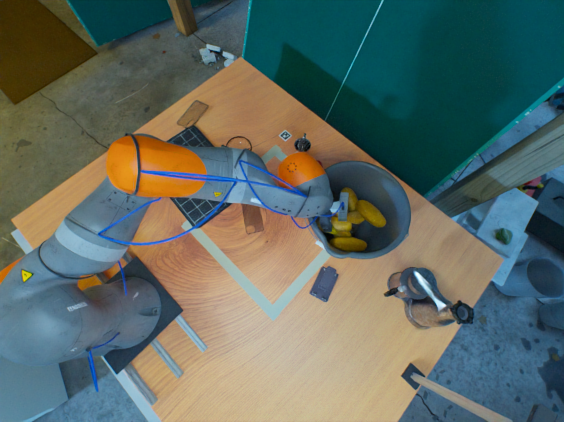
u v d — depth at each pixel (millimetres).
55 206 1069
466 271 1015
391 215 912
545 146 1008
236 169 572
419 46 1105
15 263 536
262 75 1326
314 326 937
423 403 1500
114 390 1486
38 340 504
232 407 851
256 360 897
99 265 539
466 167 2026
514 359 1581
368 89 1335
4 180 1906
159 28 2459
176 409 846
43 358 517
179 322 914
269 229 1055
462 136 1178
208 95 1276
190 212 1069
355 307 962
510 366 1568
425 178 1390
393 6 1090
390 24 1129
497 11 911
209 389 866
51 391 1398
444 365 1563
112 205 548
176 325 929
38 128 2061
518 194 1398
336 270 1006
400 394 873
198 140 1186
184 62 2324
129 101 2168
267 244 1034
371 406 860
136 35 2423
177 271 992
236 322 936
